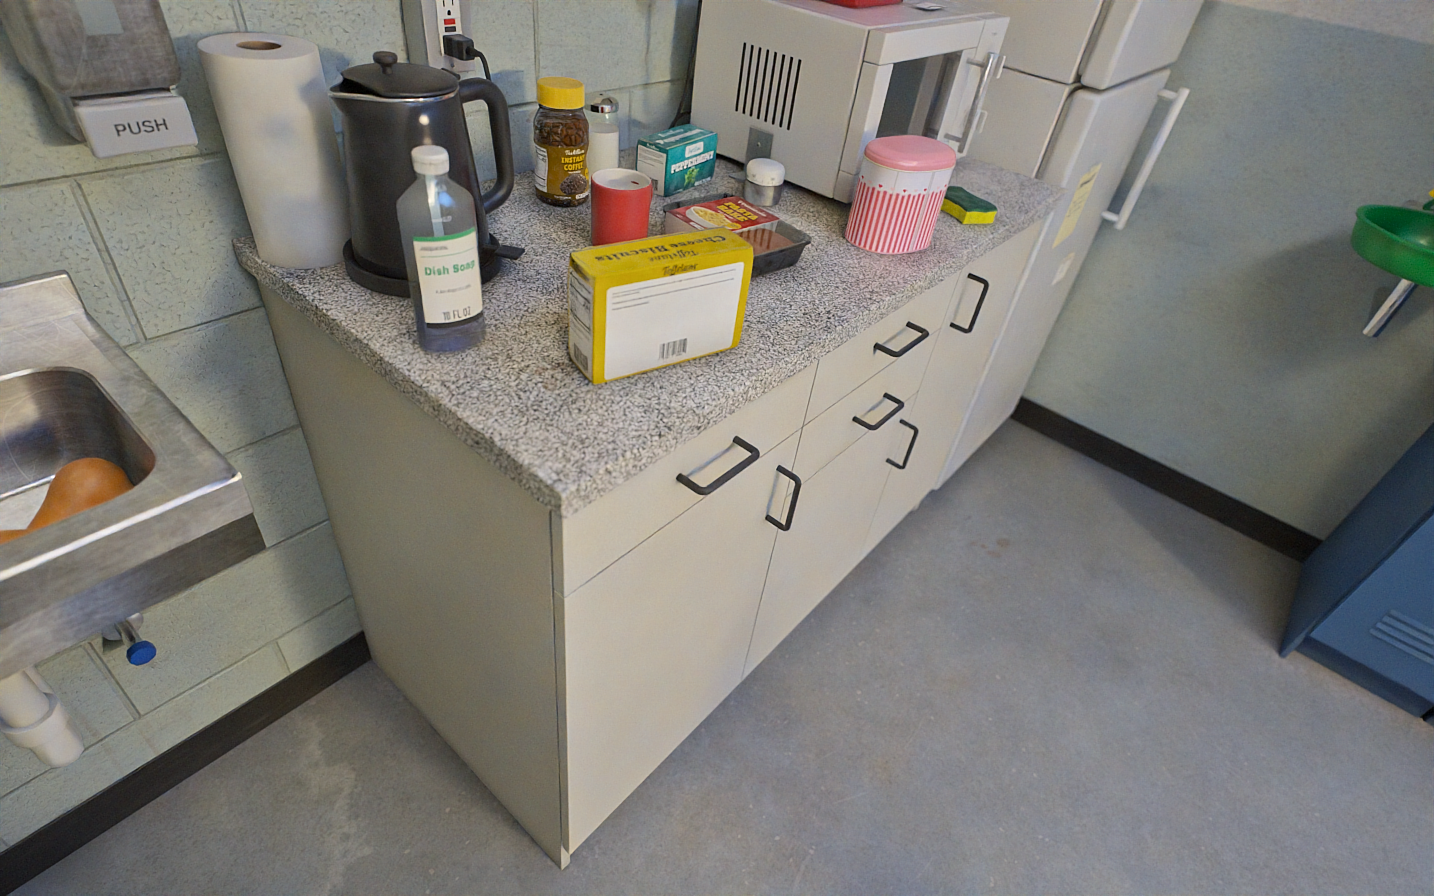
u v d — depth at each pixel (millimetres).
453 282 731
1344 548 1788
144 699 1139
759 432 936
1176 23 1555
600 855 1256
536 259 965
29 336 778
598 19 1169
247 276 952
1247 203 1781
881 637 1679
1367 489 1871
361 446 972
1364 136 1598
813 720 1498
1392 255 1386
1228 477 2074
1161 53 1581
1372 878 1380
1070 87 1427
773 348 862
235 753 1317
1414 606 1533
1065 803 1424
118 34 671
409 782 1313
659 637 1012
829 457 1194
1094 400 2227
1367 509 1799
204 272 911
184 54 792
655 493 804
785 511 1158
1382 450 1816
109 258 829
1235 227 1817
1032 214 1343
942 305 1261
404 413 828
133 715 1138
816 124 1187
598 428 710
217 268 920
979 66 1286
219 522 667
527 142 1179
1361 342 1753
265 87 753
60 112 701
